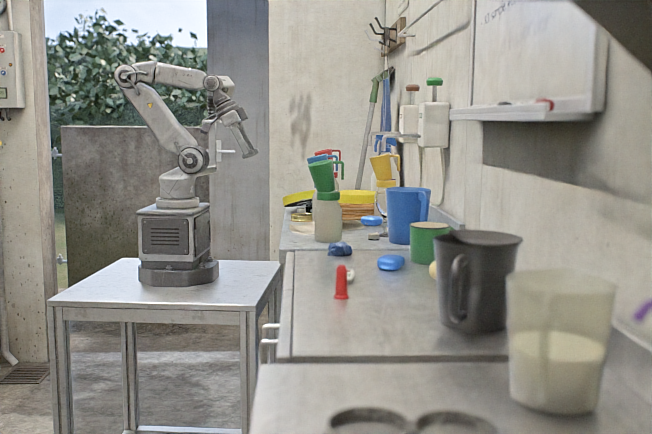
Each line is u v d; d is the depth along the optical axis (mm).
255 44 4350
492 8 1366
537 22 1107
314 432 670
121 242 4652
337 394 764
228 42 4338
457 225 1657
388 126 2633
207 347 3612
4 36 3052
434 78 1806
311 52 3208
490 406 735
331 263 1461
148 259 1909
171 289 1880
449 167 1825
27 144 3213
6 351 3200
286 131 3256
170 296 1806
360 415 691
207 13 4305
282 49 3201
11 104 3095
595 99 890
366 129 3052
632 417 711
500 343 944
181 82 1913
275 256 3339
